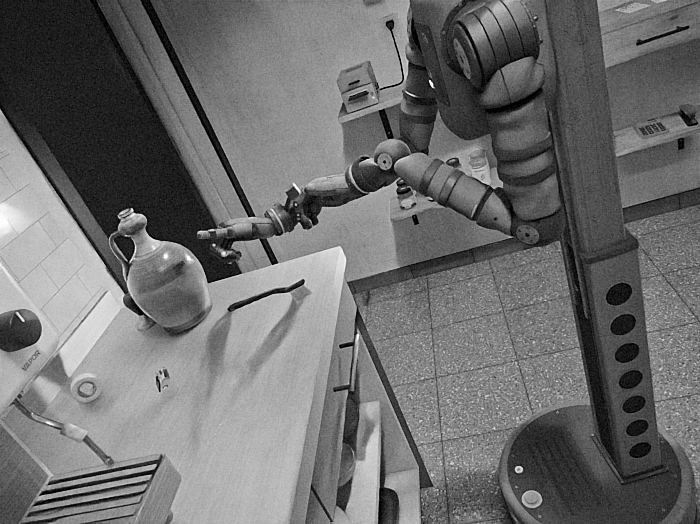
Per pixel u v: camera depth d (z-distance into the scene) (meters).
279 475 0.749
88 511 0.675
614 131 2.317
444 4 0.731
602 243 0.987
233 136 2.464
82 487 0.775
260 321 1.120
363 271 2.786
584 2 0.793
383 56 2.238
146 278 1.122
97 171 2.384
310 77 2.304
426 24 0.796
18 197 1.216
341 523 1.170
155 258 1.131
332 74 2.291
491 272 2.580
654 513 1.199
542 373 1.944
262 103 2.376
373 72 2.274
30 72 2.182
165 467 0.711
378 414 1.462
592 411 1.346
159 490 0.689
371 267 2.770
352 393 1.007
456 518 1.594
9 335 0.543
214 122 2.371
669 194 2.453
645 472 1.271
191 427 0.906
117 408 1.034
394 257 2.730
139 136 2.254
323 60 2.264
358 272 2.792
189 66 2.276
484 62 0.653
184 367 1.073
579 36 0.815
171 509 0.766
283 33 2.221
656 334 1.911
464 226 2.612
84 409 1.073
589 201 0.945
